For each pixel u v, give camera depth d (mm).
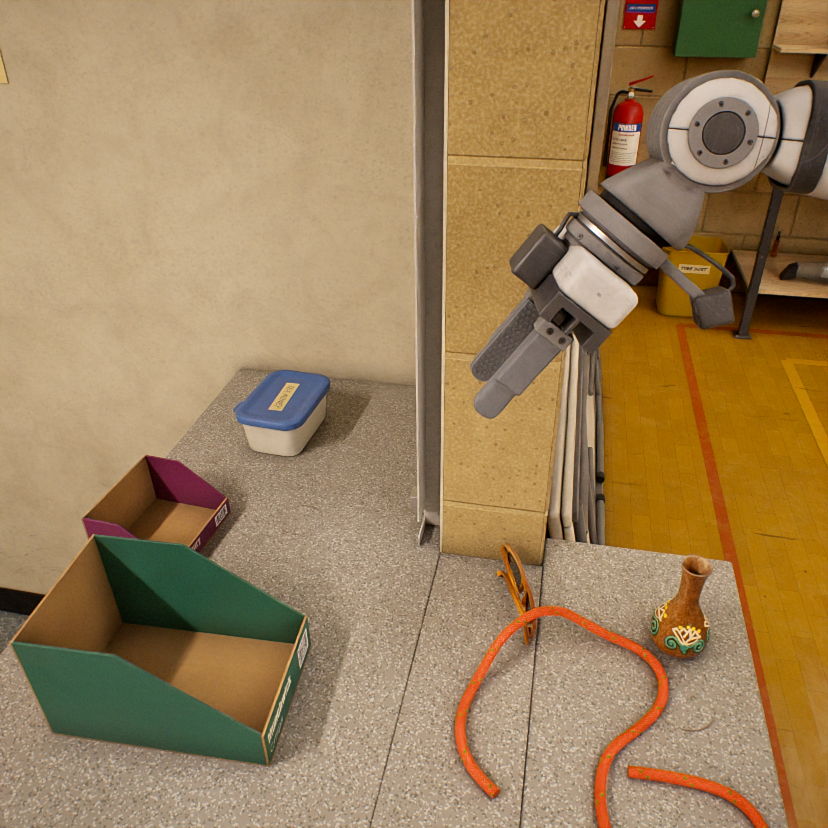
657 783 740
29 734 792
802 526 2408
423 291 866
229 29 1143
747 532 2386
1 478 1824
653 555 1018
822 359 3376
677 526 2415
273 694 830
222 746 751
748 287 3473
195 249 1364
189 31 1157
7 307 1530
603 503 2325
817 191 452
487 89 696
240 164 1258
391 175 1214
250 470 1193
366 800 728
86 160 1313
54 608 777
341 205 1260
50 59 1227
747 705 815
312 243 1309
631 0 3414
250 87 1184
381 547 1037
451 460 940
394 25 1092
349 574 993
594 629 886
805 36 3333
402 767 757
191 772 754
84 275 1447
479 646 889
